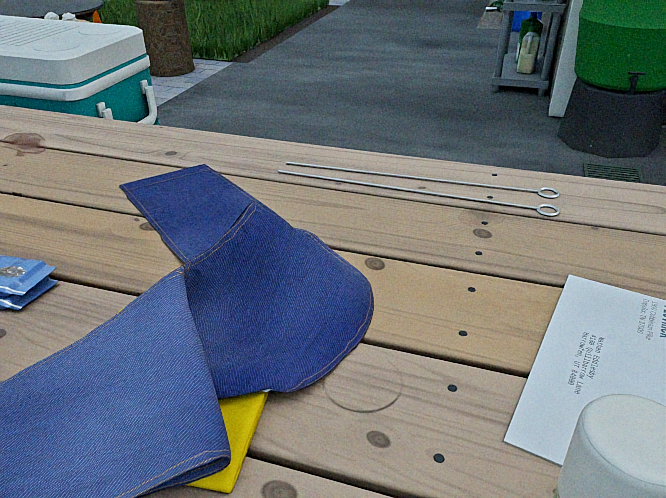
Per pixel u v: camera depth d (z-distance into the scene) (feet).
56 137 3.021
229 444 1.294
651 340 1.688
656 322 1.756
